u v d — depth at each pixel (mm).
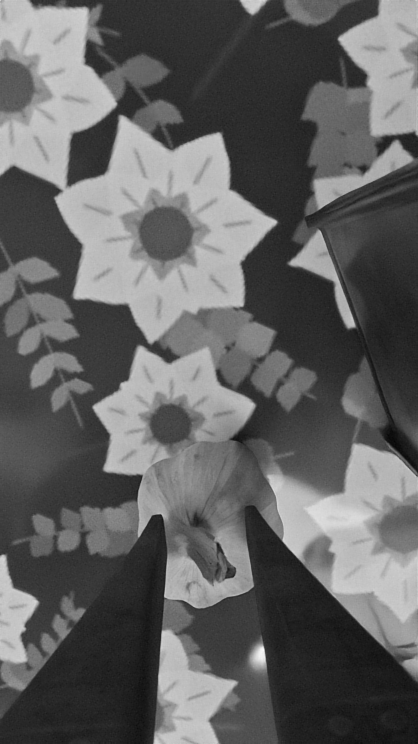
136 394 252
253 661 267
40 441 255
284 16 232
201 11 232
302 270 245
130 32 233
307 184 241
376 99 236
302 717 117
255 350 249
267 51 234
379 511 258
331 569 262
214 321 248
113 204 242
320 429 253
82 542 260
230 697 270
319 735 112
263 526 194
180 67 235
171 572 220
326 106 237
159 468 229
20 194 241
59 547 261
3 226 243
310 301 247
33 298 247
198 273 245
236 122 238
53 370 251
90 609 158
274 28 233
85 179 241
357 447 254
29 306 247
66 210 242
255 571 172
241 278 245
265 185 241
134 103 237
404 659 267
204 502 214
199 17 233
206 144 239
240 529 215
